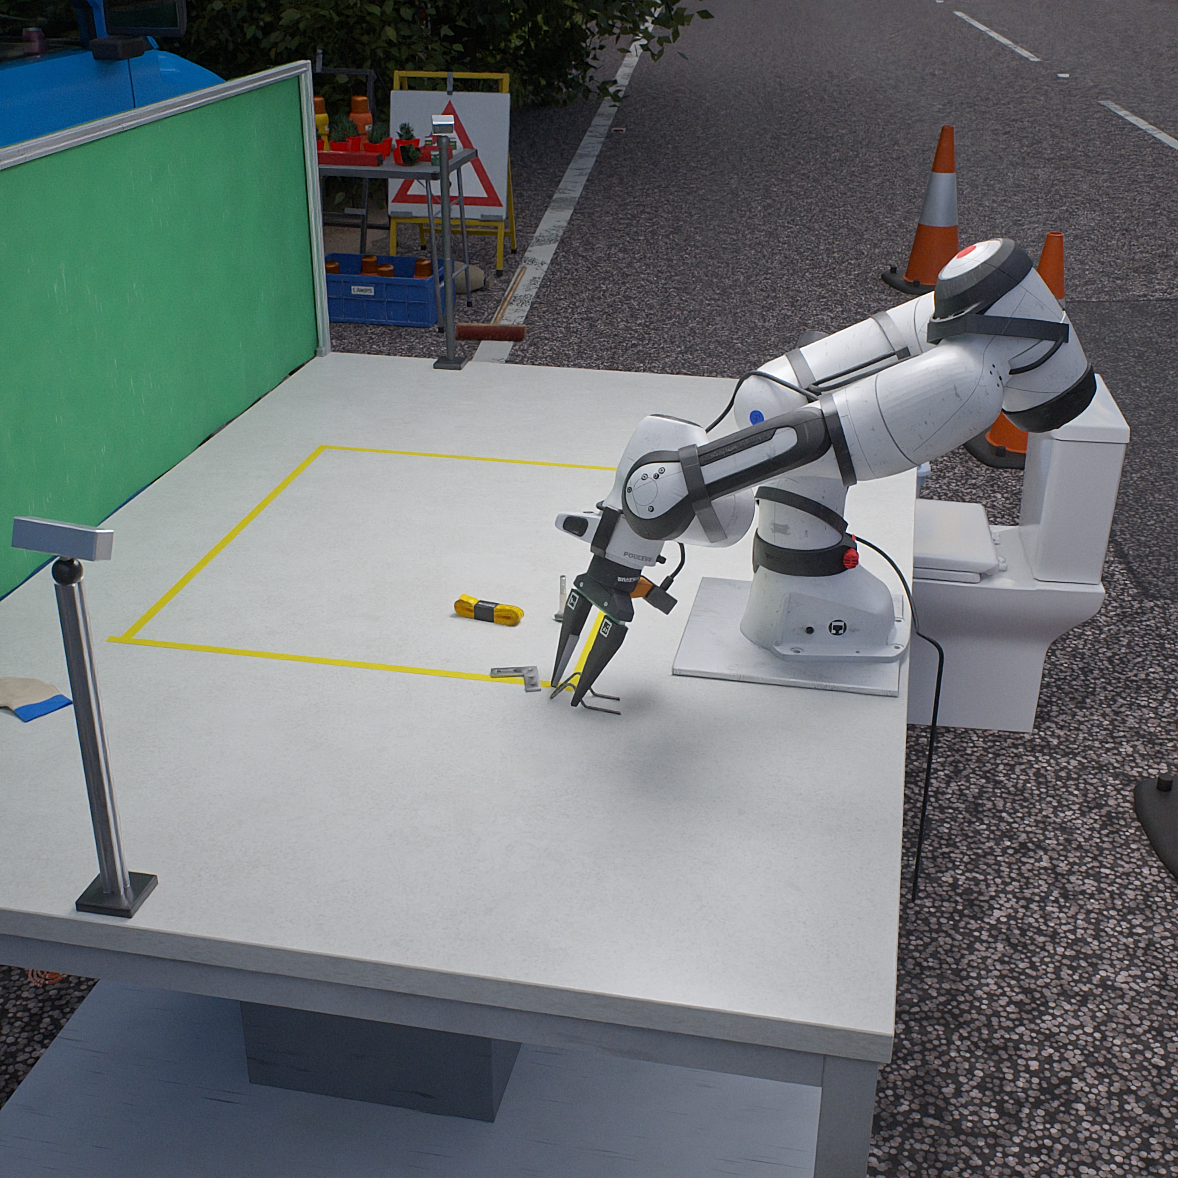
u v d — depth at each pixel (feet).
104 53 11.496
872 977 4.686
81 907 4.950
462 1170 6.777
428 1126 7.013
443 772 5.737
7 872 5.154
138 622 6.863
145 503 8.148
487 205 24.626
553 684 6.294
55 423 7.411
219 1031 7.579
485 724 6.061
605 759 5.827
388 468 8.641
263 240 9.587
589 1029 4.726
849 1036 4.490
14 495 7.125
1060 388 5.303
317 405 9.648
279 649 6.634
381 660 6.546
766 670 6.406
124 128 7.638
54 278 7.276
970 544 11.275
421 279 21.700
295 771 5.739
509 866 5.199
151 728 6.020
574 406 9.654
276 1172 6.762
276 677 6.404
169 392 8.527
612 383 10.090
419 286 21.775
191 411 8.820
